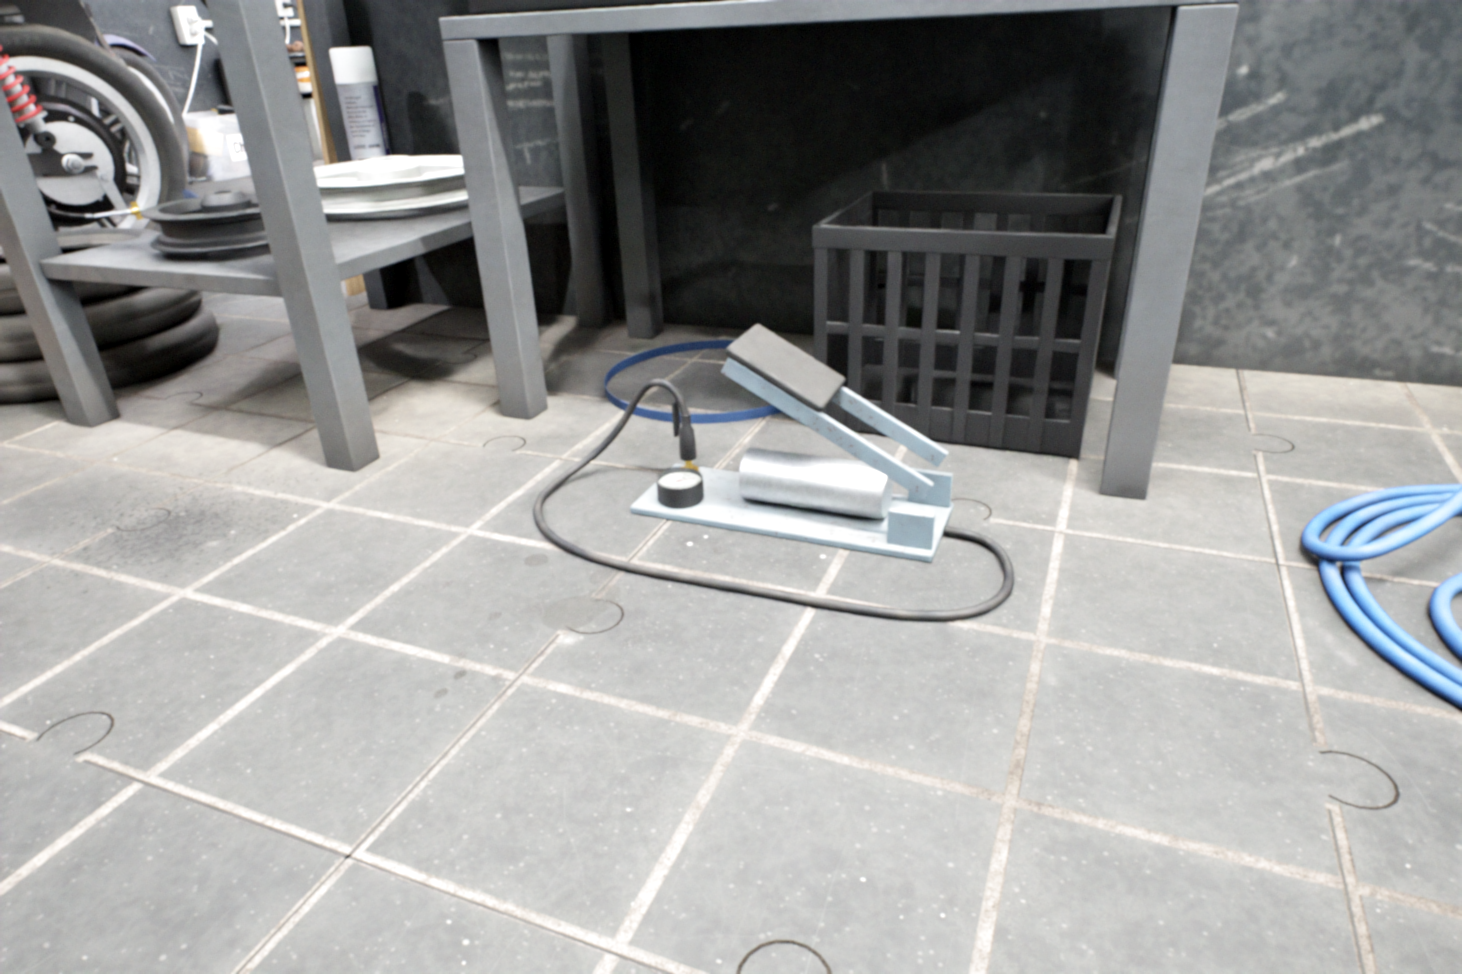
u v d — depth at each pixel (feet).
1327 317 3.513
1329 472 2.881
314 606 2.449
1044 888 1.566
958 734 1.909
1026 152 3.667
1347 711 1.919
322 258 2.929
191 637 2.345
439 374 4.090
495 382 3.964
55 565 2.707
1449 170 3.182
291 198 2.789
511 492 3.007
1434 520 2.281
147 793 1.859
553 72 4.119
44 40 4.910
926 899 1.557
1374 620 2.152
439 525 2.833
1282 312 3.564
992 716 1.953
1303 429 3.174
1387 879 1.552
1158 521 2.655
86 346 3.618
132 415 3.797
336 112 4.660
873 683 2.066
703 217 4.315
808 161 4.014
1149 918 1.506
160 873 1.677
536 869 1.648
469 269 4.961
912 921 1.520
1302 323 3.554
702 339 4.377
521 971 1.470
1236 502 2.735
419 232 3.579
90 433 3.638
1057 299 2.836
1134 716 1.934
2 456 3.467
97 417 3.697
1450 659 2.053
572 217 4.399
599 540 2.699
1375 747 1.824
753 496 2.754
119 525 2.918
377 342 4.564
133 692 2.154
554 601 2.420
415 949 1.514
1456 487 2.684
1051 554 2.524
